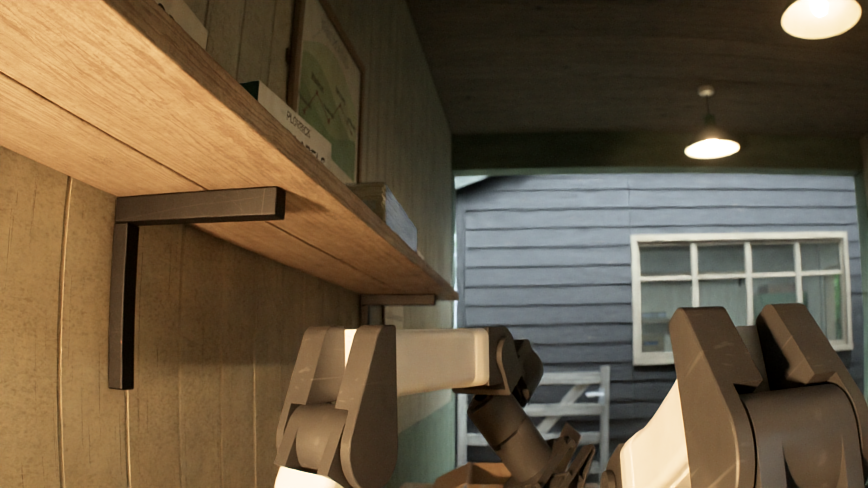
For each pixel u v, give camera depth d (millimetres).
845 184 5001
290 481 476
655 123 3534
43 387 464
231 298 882
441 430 3187
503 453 725
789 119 3281
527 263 5332
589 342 5169
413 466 2350
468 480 1312
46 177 478
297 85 1118
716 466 270
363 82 1611
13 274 432
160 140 430
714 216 5161
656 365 5070
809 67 2593
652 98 3172
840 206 4980
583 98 3228
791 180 5093
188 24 410
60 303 500
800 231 5023
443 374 616
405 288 1463
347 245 886
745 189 5157
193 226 750
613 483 497
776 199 5093
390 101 2038
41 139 405
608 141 3710
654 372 5060
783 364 314
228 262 875
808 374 284
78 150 439
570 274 5275
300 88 1154
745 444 250
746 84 2884
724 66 2715
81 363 526
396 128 2133
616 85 3041
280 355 1074
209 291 814
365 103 1705
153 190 572
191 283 764
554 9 2352
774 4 2112
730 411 262
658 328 8326
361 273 1195
